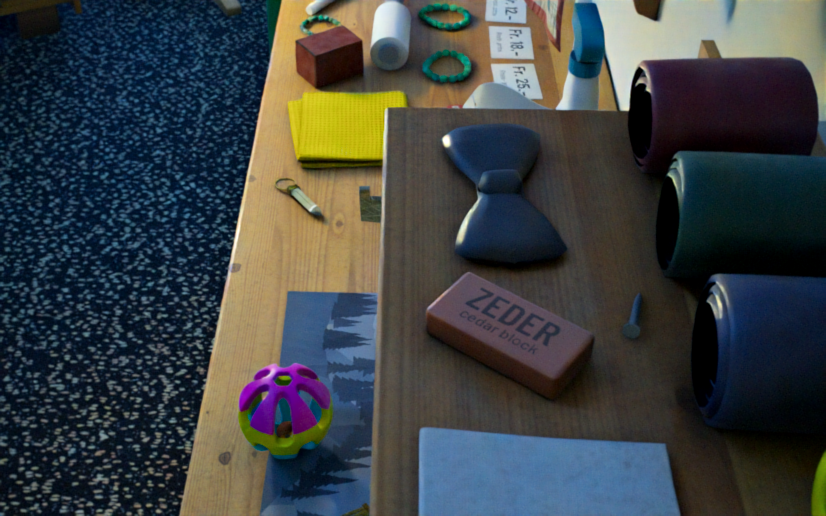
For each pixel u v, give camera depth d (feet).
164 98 10.059
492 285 1.633
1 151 9.346
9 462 6.800
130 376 7.385
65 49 10.690
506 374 1.552
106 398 7.227
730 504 1.398
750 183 1.620
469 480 1.398
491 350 1.545
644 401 1.531
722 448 1.469
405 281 1.716
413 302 1.679
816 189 1.615
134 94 10.097
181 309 7.902
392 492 1.402
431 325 1.602
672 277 1.736
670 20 3.856
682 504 1.397
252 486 3.083
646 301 1.691
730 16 3.154
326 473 3.121
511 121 2.073
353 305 3.665
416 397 1.529
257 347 3.506
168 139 9.553
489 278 1.725
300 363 3.452
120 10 11.329
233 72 10.444
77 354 7.529
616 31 4.818
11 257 8.291
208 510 3.017
